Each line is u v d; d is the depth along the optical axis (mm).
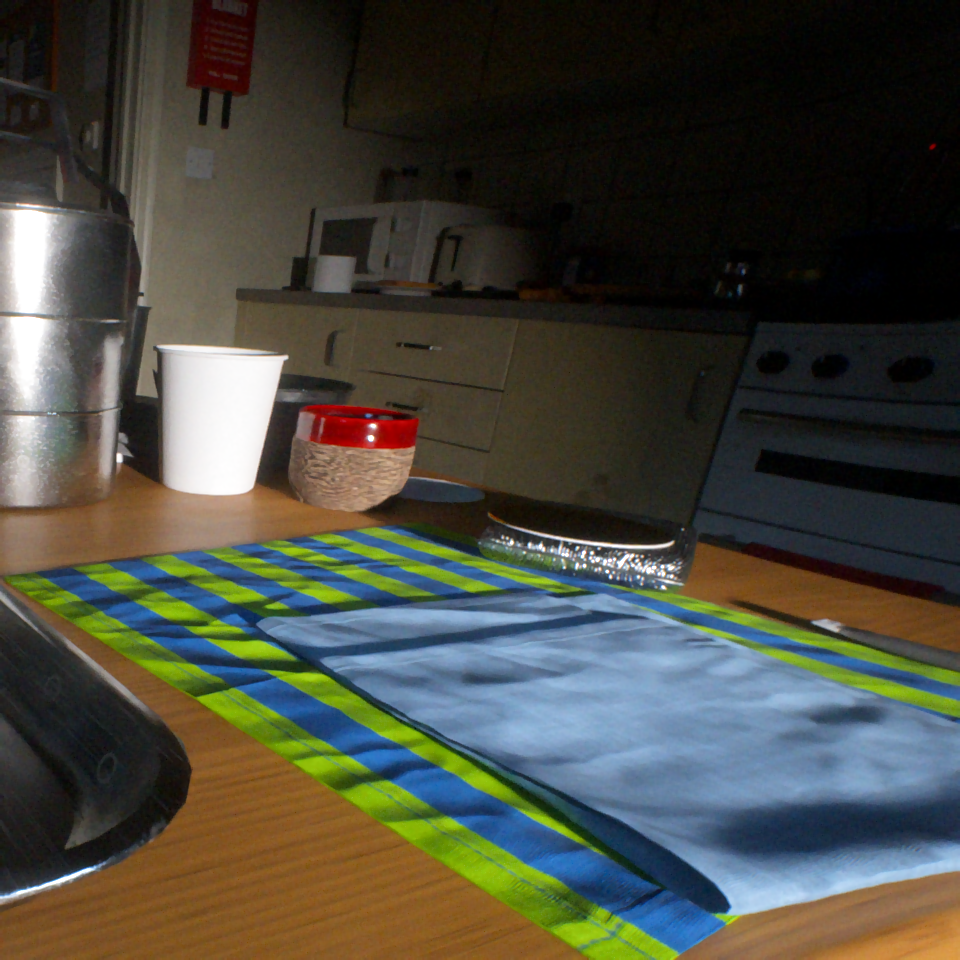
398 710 256
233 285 2703
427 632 321
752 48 1775
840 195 1863
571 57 1980
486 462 1966
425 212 2295
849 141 1854
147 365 2667
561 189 2386
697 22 1766
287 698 264
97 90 2706
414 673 279
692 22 1773
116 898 174
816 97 1898
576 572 399
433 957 164
